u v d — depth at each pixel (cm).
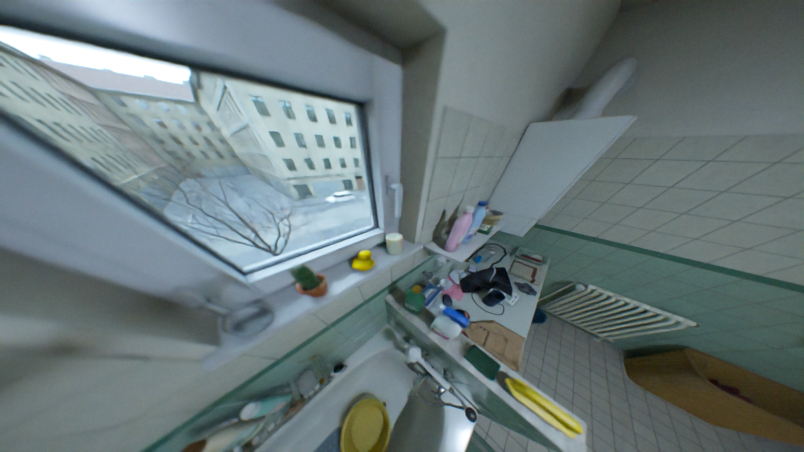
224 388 34.7
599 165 90.5
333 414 94.9
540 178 76.1
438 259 97.9
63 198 14.7
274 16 16.5
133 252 19.4
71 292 17.1
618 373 124.5
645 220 90.5
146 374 22.0
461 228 52.3
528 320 85.7
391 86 28.3
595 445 93.4
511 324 83.5
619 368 127.5
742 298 83.6
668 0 58.7
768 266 74.0
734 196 70.2
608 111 79.4
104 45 13.6
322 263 42.6
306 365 57.8
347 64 22.6
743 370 95.1
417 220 52.3
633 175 84.7
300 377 53.4
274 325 32.3
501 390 45.1
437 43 24.6
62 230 15.5
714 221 76.7
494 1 25.4
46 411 17.3
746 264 77.4
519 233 97.5
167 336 22.2
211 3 14.1
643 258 99.5
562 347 140.6
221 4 14.4
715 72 60.0
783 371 88.0
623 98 75.0
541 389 115.2
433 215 56.4
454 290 102.9
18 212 13.7
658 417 103.9
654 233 91.0
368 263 46.0
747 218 71.0
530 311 90.6
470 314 88.2
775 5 49.9
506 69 37.5
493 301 87.4
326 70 21.5
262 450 64.0
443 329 50.2
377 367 113.4
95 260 19.0
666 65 64.9
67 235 15.9
